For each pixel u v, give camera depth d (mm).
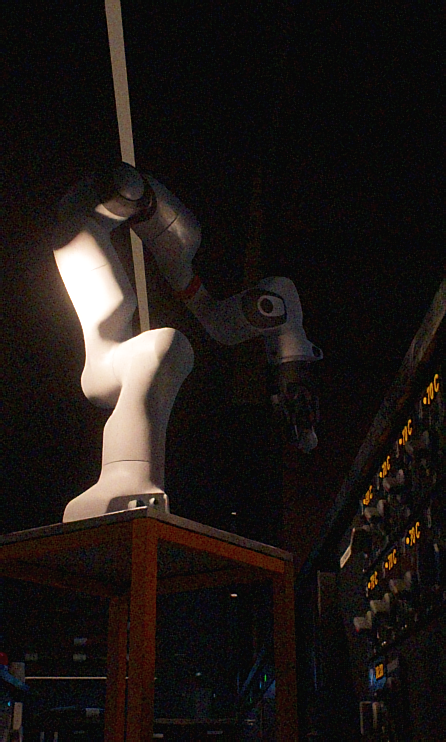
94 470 8124
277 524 2841
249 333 2082
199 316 2133
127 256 5487
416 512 1186
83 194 1872
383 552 1385
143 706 1397
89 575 1906
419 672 1171
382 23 2700
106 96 4222
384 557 1367
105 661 7552
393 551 1303
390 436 1323
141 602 1451
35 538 1627
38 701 7456
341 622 1790
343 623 1766
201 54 3981
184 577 1893
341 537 1798
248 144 4535
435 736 1092
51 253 5457
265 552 1728
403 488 1208
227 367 6701
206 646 7625
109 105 4277
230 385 6654
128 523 1514
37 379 6646
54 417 6666
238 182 4818
